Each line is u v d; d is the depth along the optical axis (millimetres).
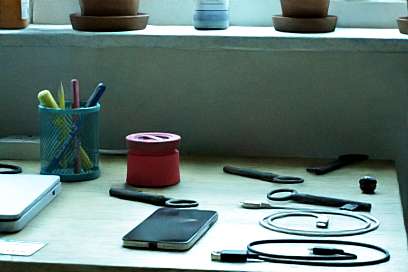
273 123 1706
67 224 1265
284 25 1690
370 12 1793
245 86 1702
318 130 1698
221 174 1546
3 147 1649
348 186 1471
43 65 1738
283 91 1695
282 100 1698
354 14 1797
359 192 1435
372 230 1241
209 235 1219
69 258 1126
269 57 1690
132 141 1460
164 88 1719
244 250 1128
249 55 1693
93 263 1109
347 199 1395
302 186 1470
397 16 1789
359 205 1336
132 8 1721
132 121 1734
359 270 1087
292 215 1309
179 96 1718
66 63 1733
